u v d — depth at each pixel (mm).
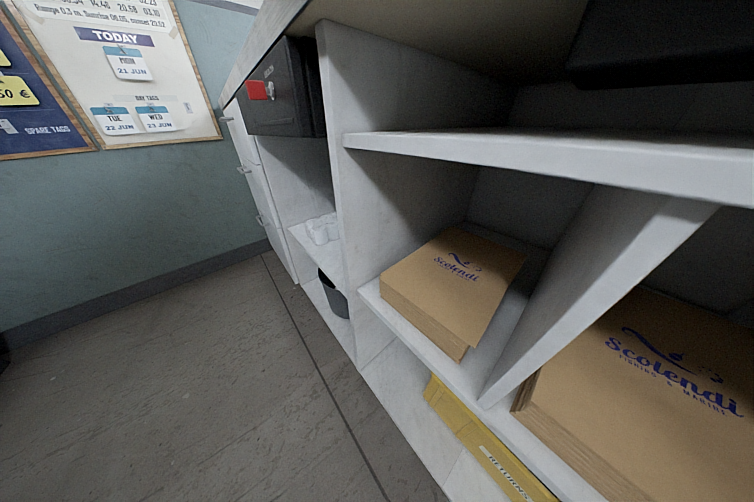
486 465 374
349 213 273
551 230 436
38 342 748
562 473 160
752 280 252
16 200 599
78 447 482
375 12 151
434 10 149
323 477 446
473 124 399
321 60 179
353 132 223
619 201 134
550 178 405
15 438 491
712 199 57
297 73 196
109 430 516
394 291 300
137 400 581
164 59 687
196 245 1025
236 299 951
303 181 687
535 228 461
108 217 765
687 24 89
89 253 767
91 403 571
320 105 225
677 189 62
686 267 298
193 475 447
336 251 578
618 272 87
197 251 1040
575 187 378
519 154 96
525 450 174
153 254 916
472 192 555
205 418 546
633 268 83
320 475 449
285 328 808
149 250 899
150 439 502
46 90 553
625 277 86
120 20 588
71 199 680
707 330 220
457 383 227
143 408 564
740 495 115
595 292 97
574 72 132
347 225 281
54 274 722
